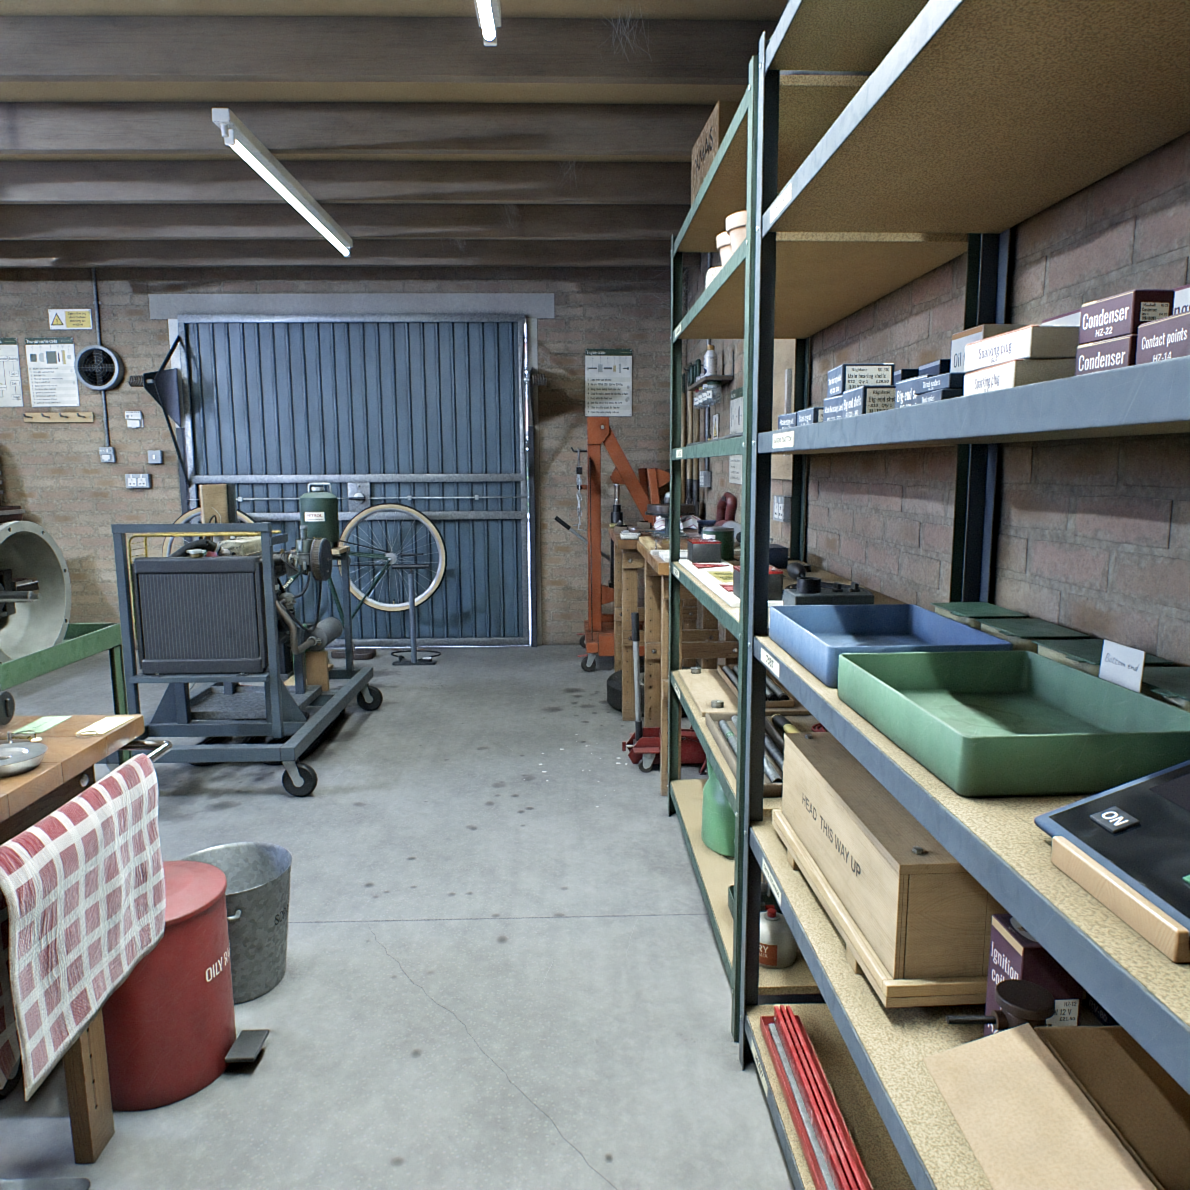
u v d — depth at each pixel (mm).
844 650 1183
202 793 3152
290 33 2496
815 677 1260
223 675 3086
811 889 1375
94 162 3639
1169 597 1109
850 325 2347
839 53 1392
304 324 5418
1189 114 989
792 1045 1496
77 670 5106
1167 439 1108
